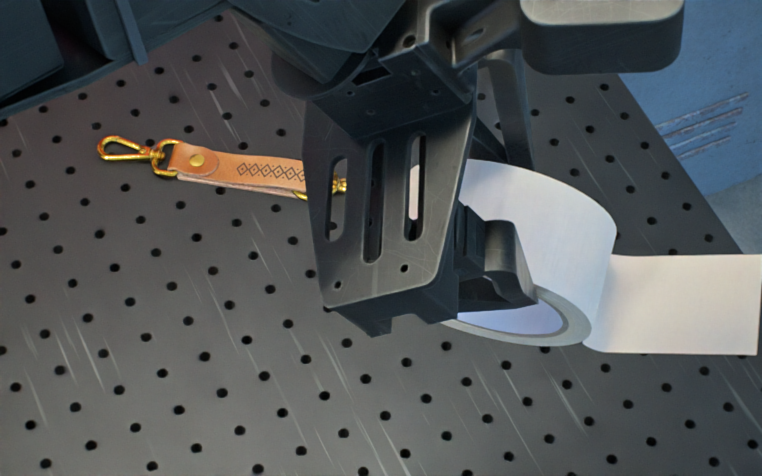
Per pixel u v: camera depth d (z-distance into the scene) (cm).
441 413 83.2
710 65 150.7
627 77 145.3
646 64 43.7
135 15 40.1
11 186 89.7
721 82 154.7
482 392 84.1
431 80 46.4
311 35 43.3
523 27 43.3
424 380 84.3
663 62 43.8
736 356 86.1
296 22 42.8
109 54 40.1
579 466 82.0
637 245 89.8
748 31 148.5
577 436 82.9
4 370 83.2
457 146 47.0
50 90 39.8
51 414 82.0
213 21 97.2
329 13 43.3
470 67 47.0
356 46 44.5
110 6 39.5
